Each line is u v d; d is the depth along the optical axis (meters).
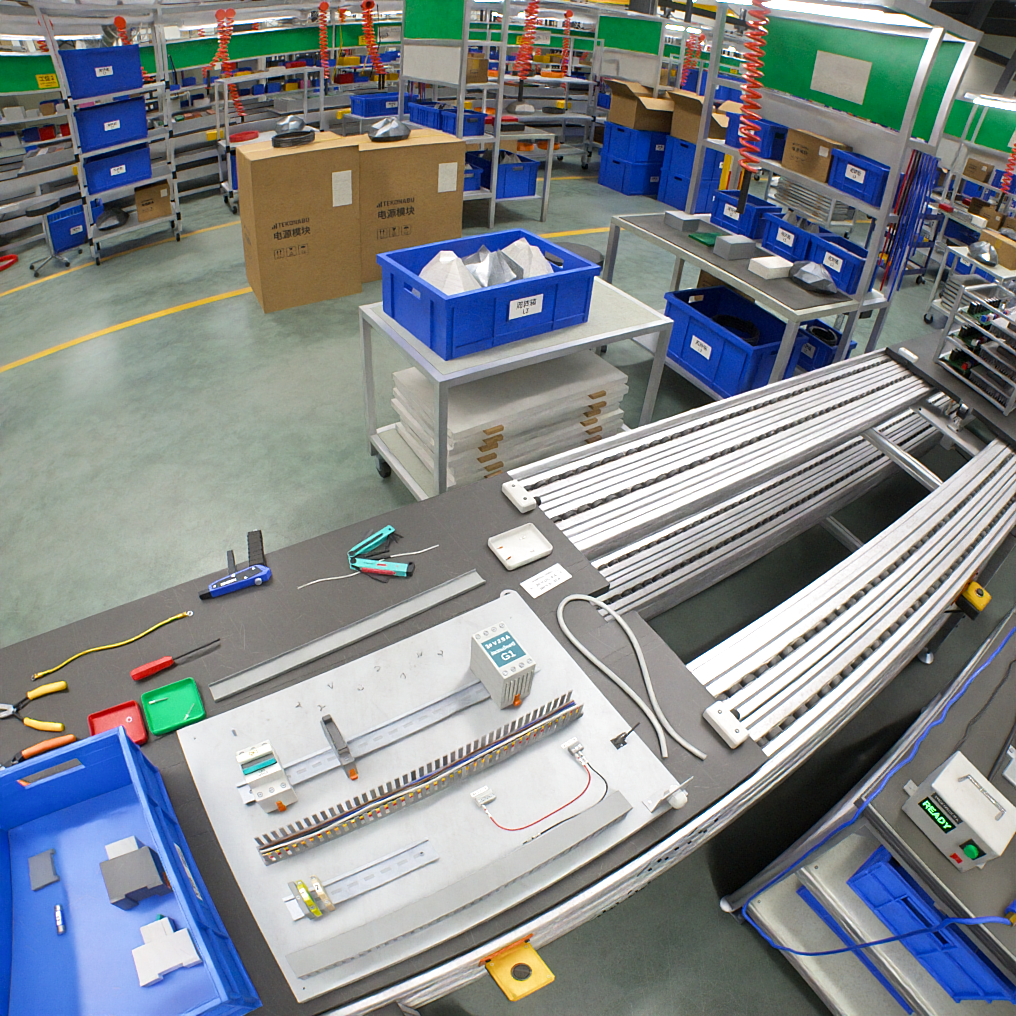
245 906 0.694
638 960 1.247
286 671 0.995
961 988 0.808
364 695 0.956
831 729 1.220
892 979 0.876
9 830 0.686
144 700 0.910
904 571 1.302
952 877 0.734
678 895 1.383
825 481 2.214
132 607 1.055
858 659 1.111
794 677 1.085
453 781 0.848
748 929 1.295
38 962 0.577
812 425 1.720
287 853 0.731
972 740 0.923
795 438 1.661
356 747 0.886
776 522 2.027
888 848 0.836
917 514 1.470
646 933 1.304
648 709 0.983
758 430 1.673
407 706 0.948
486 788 0.855
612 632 1.107
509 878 0.714
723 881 1.408
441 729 0.923
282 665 1.004
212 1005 0.485
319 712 0.925
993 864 0.745
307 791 0.825
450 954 0.681
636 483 1.471
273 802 0.778
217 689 0.954
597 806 0.796
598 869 0.787
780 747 0.976
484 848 0.786
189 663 0.985
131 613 1.045
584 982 1.203
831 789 1.603
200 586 1.111
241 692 0.958
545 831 0.808
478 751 0.887
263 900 0.689
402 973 0.653
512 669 0.905
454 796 0.843
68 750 0.682
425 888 0.734
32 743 0.810
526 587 1.171
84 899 0.639
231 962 0.605
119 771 0.762
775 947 1.128
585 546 1.319
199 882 0.694
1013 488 1.592
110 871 0.644
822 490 2.171
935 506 1.489
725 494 1.523
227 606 1.084
